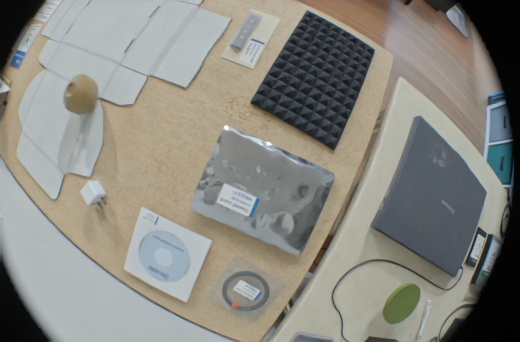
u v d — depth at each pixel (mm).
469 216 350
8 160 378
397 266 373
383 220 350
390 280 371
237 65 388
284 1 396
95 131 379
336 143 377
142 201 377
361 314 368
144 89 386
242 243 375
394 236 349
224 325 367
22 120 380
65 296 236
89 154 377
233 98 385
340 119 375
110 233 374
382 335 365
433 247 348
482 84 1184
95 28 390
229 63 388
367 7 1193
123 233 374
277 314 369
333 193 379
